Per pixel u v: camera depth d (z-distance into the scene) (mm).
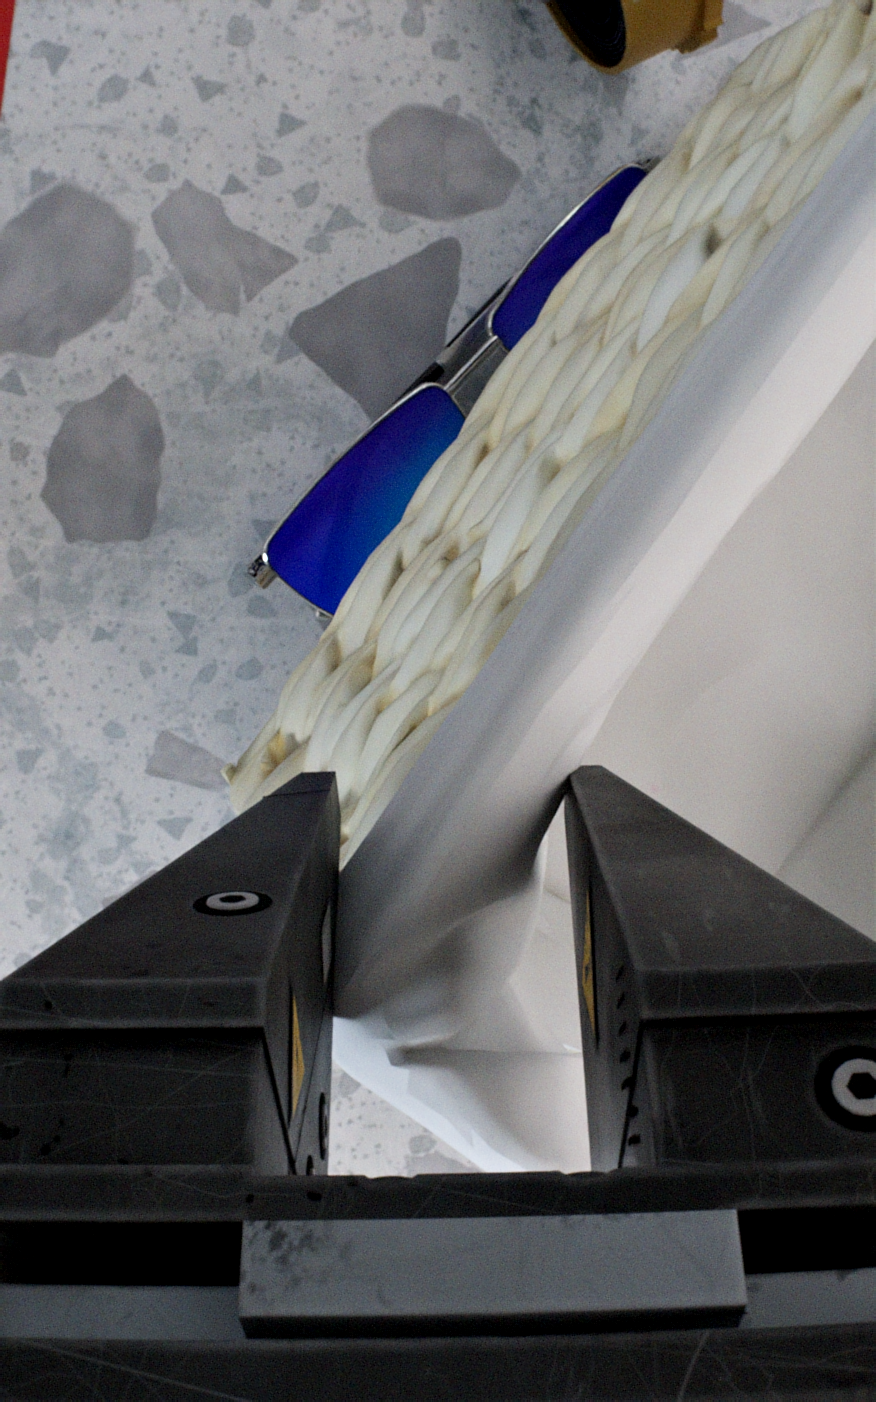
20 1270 135
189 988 143
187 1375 118
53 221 349
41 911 371
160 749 374
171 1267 136
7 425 352
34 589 360
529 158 383
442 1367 118
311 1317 121
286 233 366
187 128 355
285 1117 154
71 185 349
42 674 363
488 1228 125
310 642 383
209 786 380
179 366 363
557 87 382
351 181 369
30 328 351
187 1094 138
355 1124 404
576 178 387
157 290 359
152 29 350
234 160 360
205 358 365
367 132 369
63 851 370
